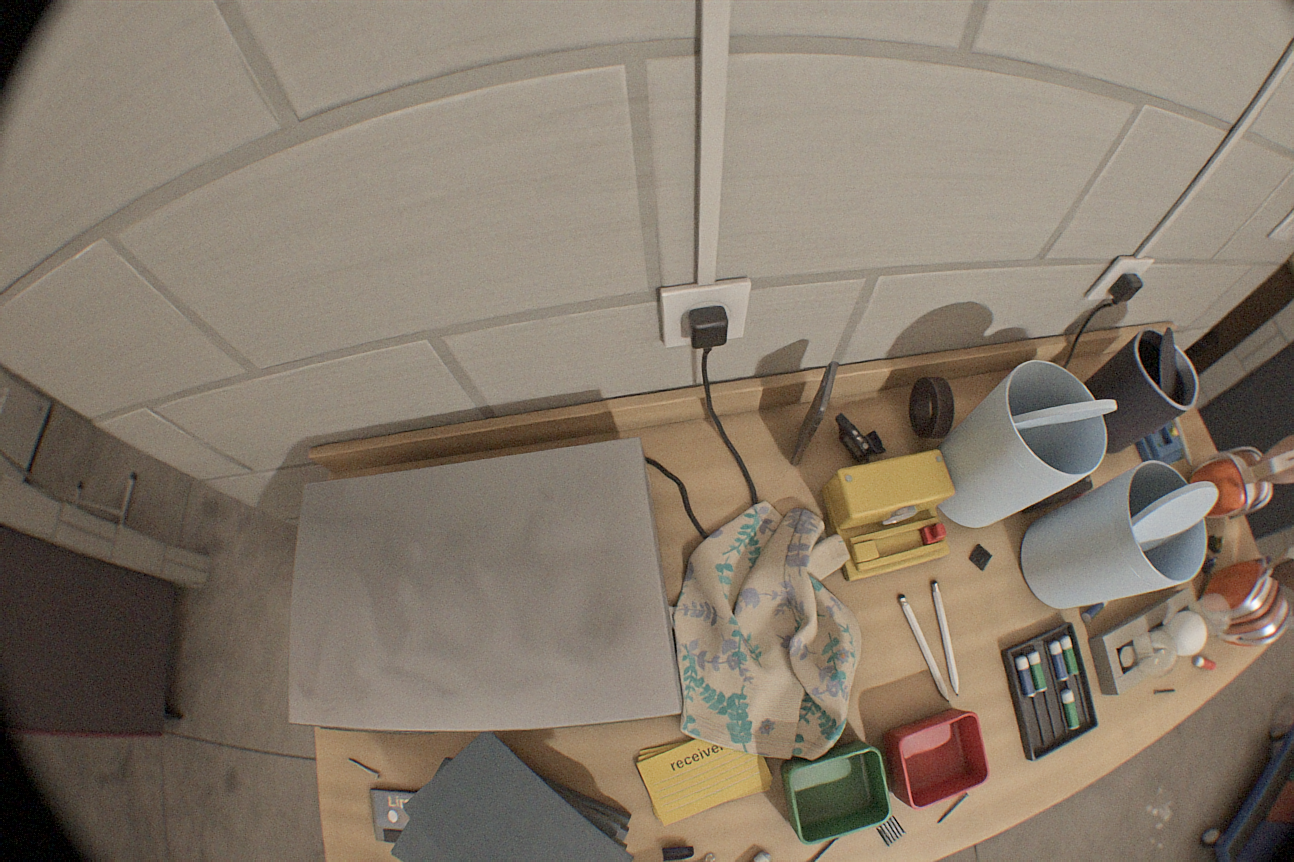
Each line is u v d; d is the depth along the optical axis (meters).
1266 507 1.106
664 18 0.221
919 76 0.264
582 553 0.418
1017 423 0.393
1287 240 0.443
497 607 0.395
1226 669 0.405
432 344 0.437
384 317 0.389
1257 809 0.657
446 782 0.326
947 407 0.540
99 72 0.130
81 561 0.847
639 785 0.425
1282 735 0.803
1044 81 0.263
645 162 0.310
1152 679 0.423
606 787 0.423
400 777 0.416
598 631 0.386
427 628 0.384
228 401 0.435
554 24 0.214
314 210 0.276
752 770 0.424
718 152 0.300
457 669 0.367
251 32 0.163
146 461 1.572
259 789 0.999
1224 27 0.185
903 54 0.251
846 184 0.347
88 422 1.689
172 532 1.415
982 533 0.542
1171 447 0.549
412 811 0.299
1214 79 0.230
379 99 0.226
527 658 0.374
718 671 0.476
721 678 0.474
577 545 0.422
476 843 0.293
